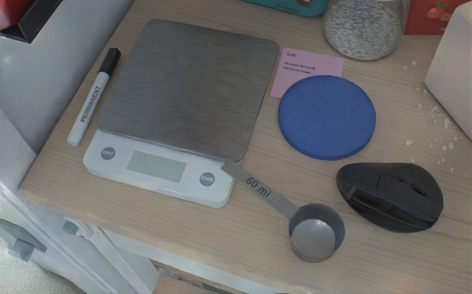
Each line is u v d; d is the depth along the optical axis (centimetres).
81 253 72.5
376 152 53.0
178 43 58.5
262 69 56.1
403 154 52.8
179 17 63.9
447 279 45.9
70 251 69.3
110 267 85.1
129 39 62.3
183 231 49.3
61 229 64.7
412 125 54.6
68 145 54.8
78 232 59.0
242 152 50.8
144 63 57.2
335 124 53.5
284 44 61.0
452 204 49.7
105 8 62.3
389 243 47.9
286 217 49.7
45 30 51.7
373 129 53.4
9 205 54.3
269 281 47.5
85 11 58.1
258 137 54.5
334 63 59.3
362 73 58.4
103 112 53.9
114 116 53.6
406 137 53.9
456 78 50.8
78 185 52.2
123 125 53.0
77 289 136.3
